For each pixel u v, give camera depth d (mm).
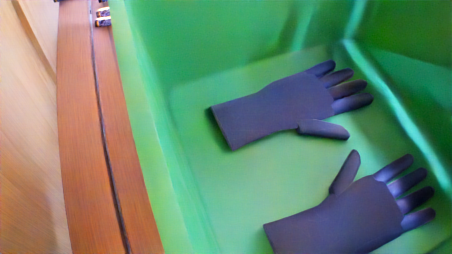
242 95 496
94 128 469
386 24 487
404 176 397
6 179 300
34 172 384
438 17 381
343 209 371
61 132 466
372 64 534
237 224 384
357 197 378
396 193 383
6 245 253
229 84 508
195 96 496
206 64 500
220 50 489
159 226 168
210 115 475
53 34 655
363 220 361
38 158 412
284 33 508
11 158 327
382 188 385
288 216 378
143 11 389
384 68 521
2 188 285
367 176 401
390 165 405
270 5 459
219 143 449
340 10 510
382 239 350
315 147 443
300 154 437
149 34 415
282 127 447
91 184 418
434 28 394
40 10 582
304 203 398
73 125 473
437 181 405
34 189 367
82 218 389
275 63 533
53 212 404
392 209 367
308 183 413
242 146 434
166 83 484
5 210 276
